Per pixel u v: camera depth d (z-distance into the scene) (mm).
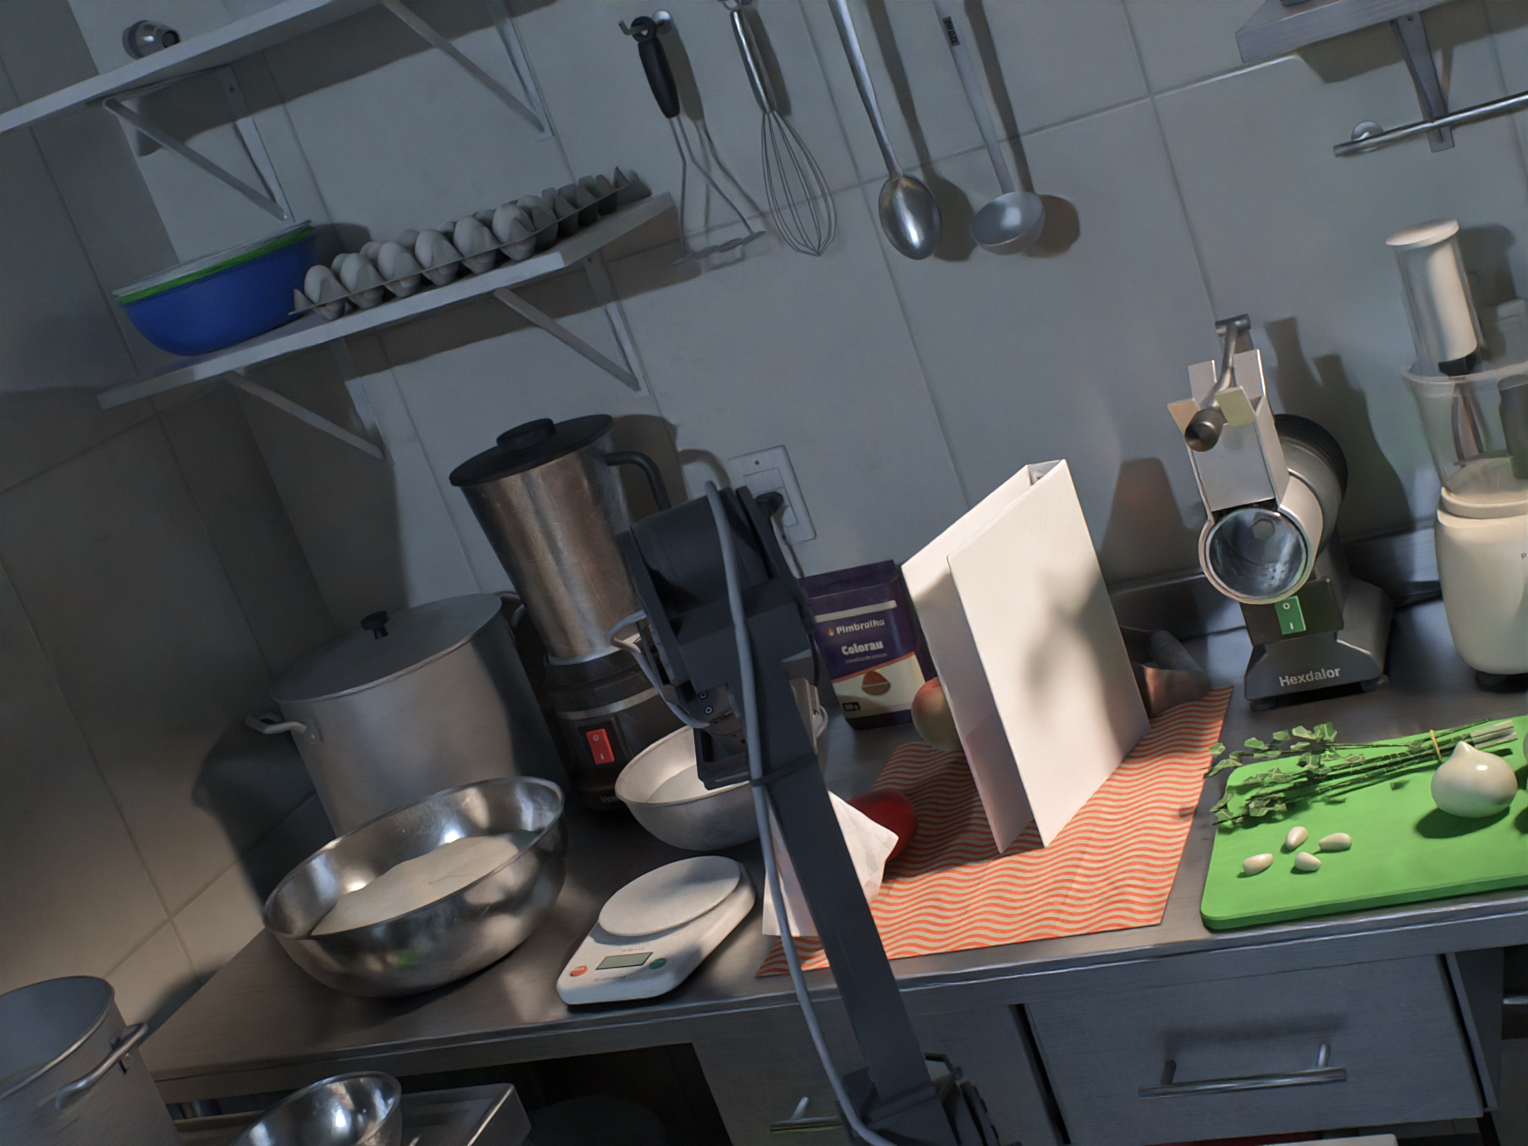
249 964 2296
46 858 2173
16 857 2137
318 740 2332
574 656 2310
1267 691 2007
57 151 2413
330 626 2690
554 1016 1907
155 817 2330
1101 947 1683
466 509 2564
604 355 2420
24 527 2243
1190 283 2159
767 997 1806
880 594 2261
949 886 1881
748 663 1119
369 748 2314
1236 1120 1707
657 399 2418
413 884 2131
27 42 2406
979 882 1868
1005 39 2129
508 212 2061
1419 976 1603
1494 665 1879
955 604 1890
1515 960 2053
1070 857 1853
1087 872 1814
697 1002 1836
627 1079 2819
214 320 2275
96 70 2505
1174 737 2025
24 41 2402
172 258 2559
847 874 1180
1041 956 1702
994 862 1896
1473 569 1867
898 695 2299
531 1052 1921
